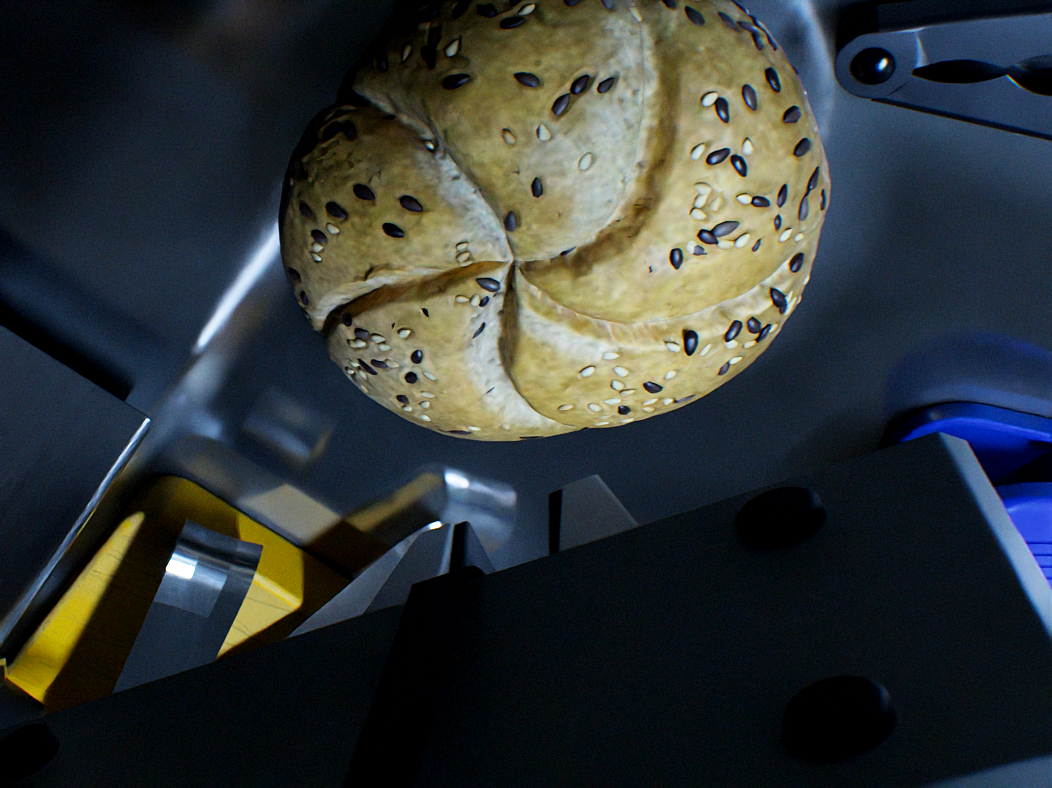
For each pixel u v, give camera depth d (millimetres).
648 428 357
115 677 428
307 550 408
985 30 273
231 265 364
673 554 117
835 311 328
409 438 378
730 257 279
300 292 320
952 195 307
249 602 397
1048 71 289
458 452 376
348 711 118
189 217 360
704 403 349
